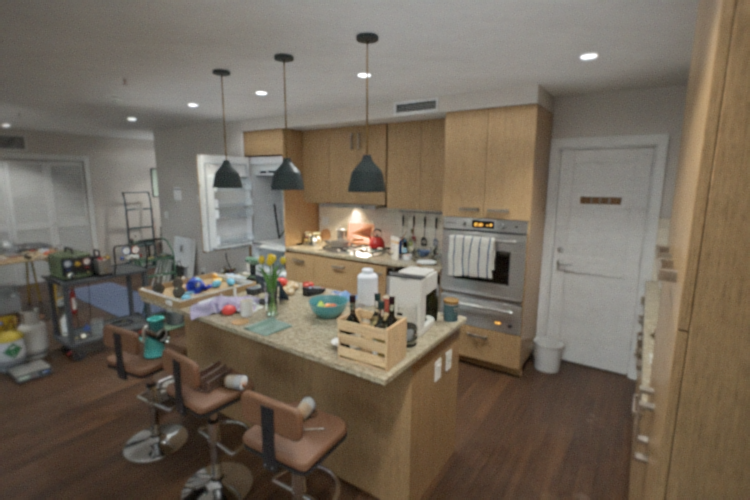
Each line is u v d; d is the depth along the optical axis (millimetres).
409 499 2118
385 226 4871
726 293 753
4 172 6242
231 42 2185
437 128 4012
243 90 3389
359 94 3533
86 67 2695
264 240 5518
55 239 6869
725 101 718
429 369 2168
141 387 3405
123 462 2509
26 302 5694
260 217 5449
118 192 7587
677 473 837
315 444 1722
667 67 2642
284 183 2457
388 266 4194
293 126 4651
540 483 2349
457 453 2603
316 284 4792
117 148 7499
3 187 6250
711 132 736
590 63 2557
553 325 3938
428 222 4532
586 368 3776
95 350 4127
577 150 3616
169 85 3215
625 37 2085
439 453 2412
